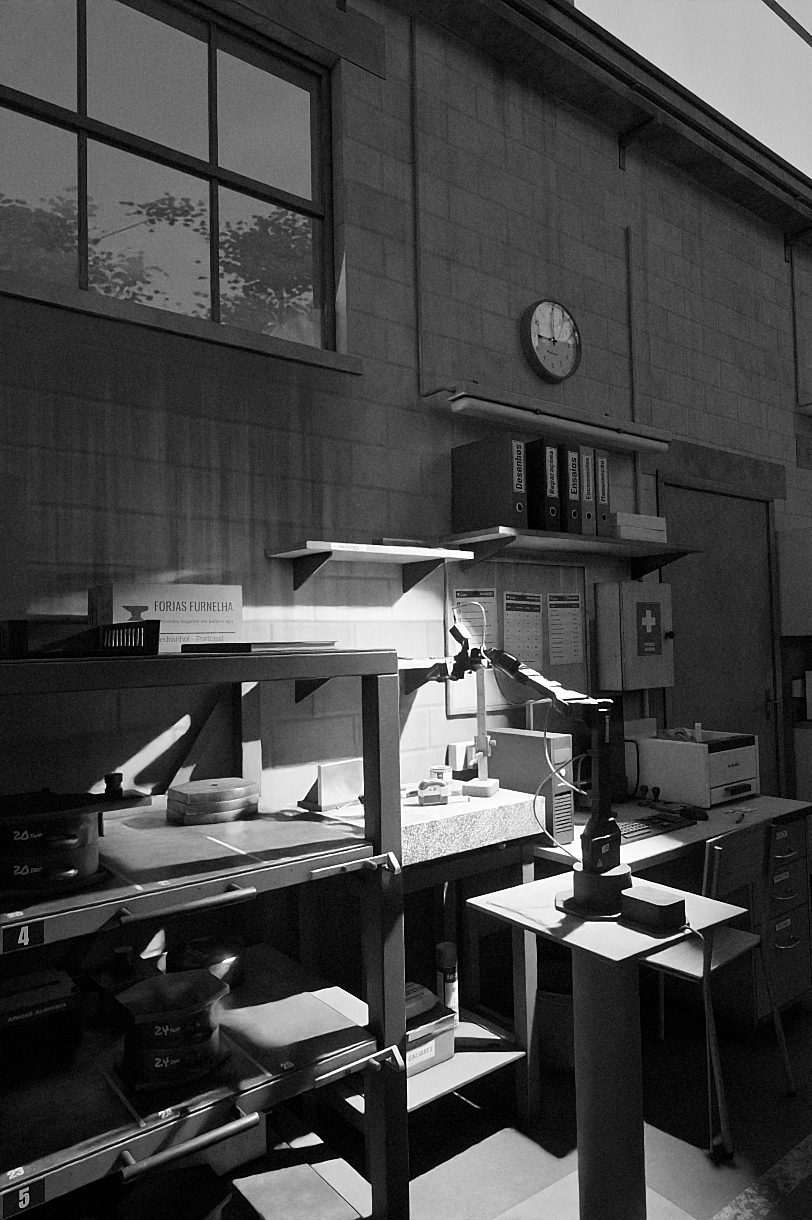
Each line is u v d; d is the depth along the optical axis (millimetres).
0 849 1353
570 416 2960
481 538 2653
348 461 2541
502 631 2914
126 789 2060
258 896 2188
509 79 3096
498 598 2909
